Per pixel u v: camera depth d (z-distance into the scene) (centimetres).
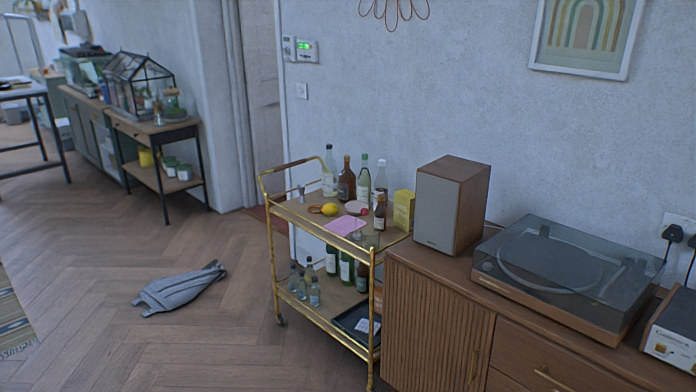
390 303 173.8
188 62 343.4
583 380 123.2
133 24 398.2
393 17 194.2
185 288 271.5
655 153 138.2
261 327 250.8
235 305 268.0
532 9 152.1
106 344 239.8
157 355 232.4
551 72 153.5
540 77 156.7
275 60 359.7
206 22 319.9
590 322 122.4
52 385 215.4
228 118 353.7
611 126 144.9
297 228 299.2
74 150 524.1
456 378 159.3
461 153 189.2
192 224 359.2
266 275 295.3
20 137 571.7
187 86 356.3
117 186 428.7
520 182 173.6
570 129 154.4
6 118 620.5
